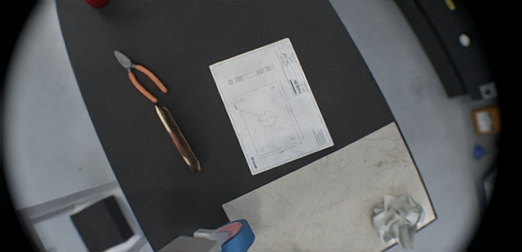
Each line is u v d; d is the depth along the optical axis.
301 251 0.508
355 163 0.518
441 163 1.331
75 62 0.533
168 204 0.515
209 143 0.522
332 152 0.521
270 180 0.517
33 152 1.338
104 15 0.540
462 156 1.333
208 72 0.531
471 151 1.334
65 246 1.304
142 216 0.513
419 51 1.370
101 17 0.540
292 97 0.527
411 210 0.465
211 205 0.515
